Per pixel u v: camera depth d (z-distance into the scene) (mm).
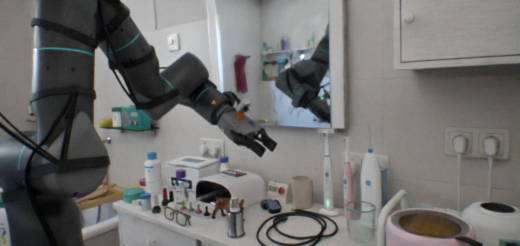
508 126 821
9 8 2565
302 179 1142
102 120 1832
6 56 2559
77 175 572
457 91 884
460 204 907
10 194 587
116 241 1531
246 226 979
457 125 893
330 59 1066
